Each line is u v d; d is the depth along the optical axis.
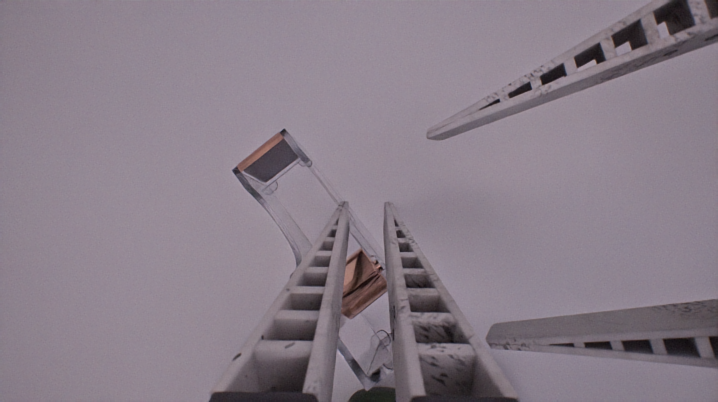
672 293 0.374
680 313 0.125
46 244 0.385
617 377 0.364
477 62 0.407
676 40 0.109
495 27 0.412
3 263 0.382
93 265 0.382
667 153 0.392
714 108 0.398
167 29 0.414
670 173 0.390
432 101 0.401
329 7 0.416
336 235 0.136
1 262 0.383
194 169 0.394
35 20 0.417
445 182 0.390
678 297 0.374
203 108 0.402
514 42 0.409
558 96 0.139
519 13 0.414
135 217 0.388
